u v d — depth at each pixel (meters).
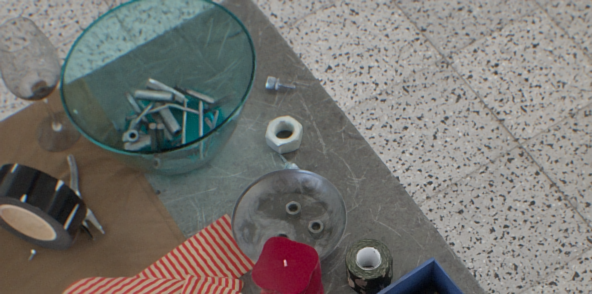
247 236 1.414
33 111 1.518
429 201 2.420
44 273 1.409
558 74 2.571
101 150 1.490
